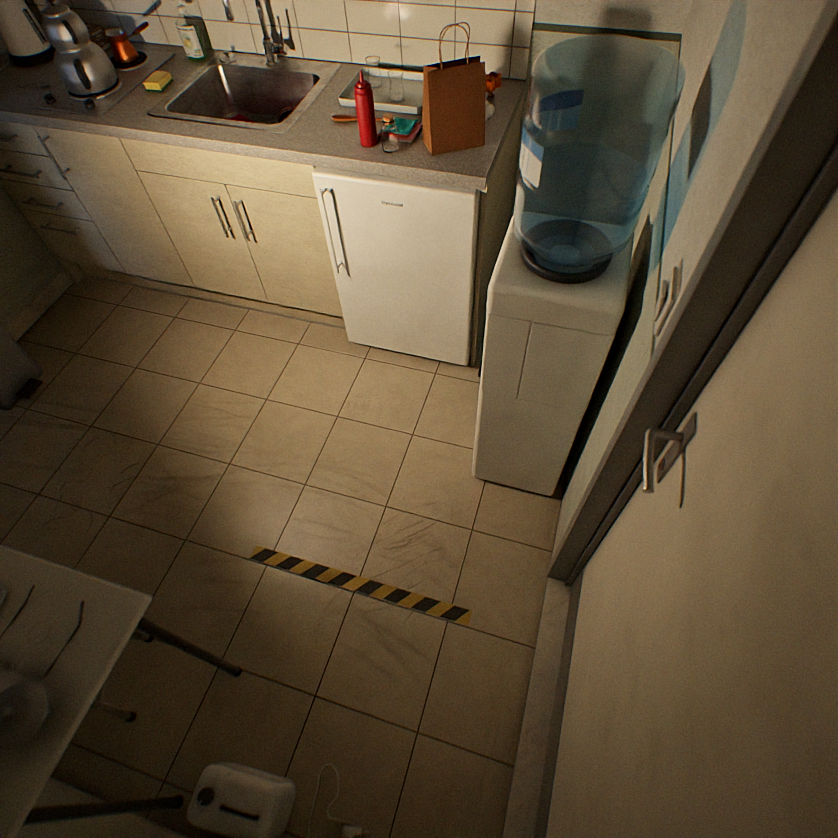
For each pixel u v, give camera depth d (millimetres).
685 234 902
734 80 812
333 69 1967
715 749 548
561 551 1590
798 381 556
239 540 1914
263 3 1917
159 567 1869
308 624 1741
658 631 807
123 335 2513
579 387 1406
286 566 1852
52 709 959
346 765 1519
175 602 1798
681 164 1102
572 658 1449
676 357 844
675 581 784
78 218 2305
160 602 1800
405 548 1873
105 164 2002
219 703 1621
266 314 2555
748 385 685
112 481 2071
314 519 1948
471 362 2299
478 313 2058
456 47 1846
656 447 1029
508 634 1700
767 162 581
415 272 1922
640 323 1144
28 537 1952
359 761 1523
